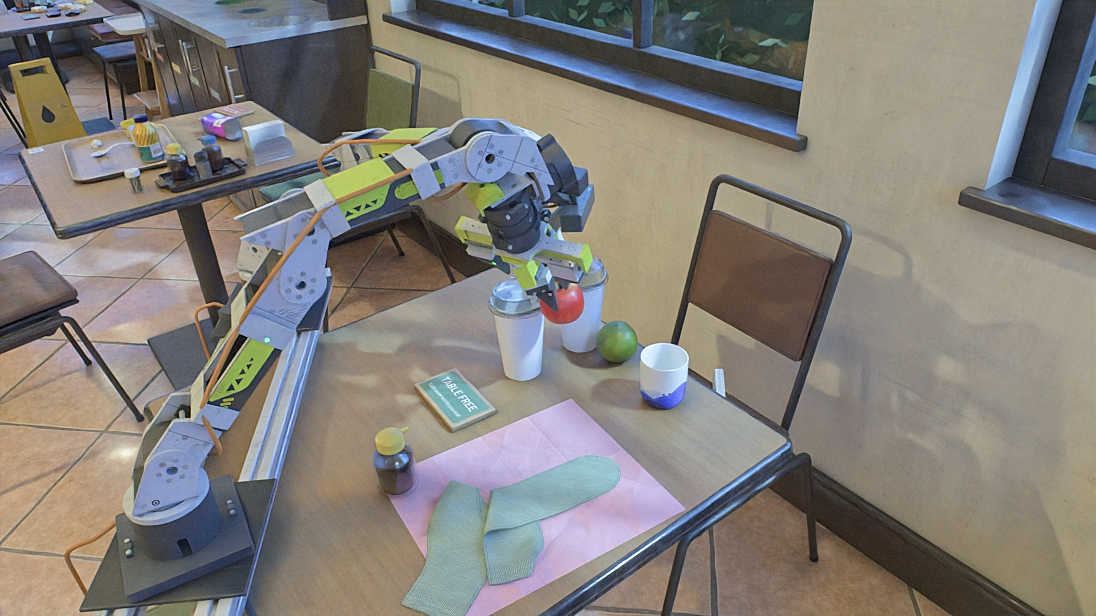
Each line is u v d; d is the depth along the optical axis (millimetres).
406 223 3316
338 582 930
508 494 1043
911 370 1566
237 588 869
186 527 875
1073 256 1240
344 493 1057
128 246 3340
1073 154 1314
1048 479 1408
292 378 1220
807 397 1824
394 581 929
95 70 6073
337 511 1029
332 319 2787
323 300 1414
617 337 1257
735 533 1893
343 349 1358
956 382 1492
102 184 2058
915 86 1353
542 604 897
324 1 3166
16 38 5513
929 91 1336
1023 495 1460
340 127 3066
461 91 2603
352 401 1231
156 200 1953
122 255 3268
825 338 1718
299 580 933
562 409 1201
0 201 3818
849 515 1820
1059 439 1365
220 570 891
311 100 2947
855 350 1663
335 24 2885
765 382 1921
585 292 1257
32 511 2004
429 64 2713
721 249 1616
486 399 1228
